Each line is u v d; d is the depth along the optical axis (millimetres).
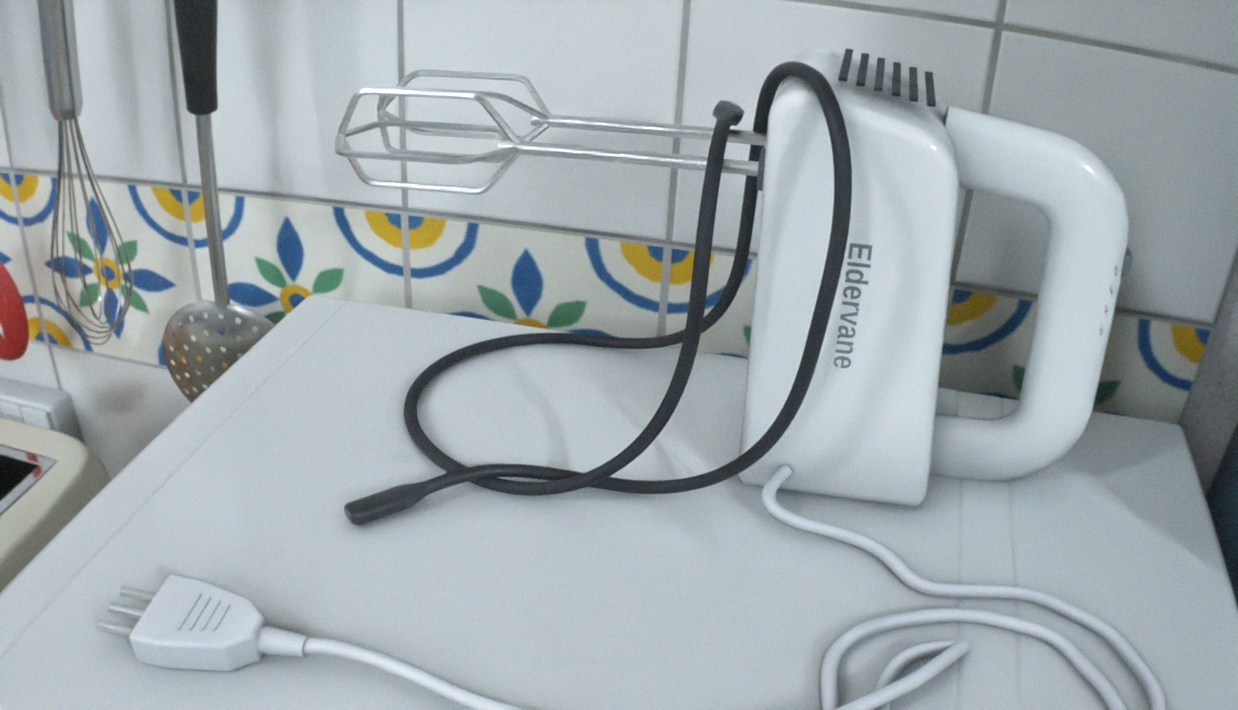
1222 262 522
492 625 373
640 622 378
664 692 349
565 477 444
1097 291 401
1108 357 566
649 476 456
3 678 326
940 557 414
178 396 747
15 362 776
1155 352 557
